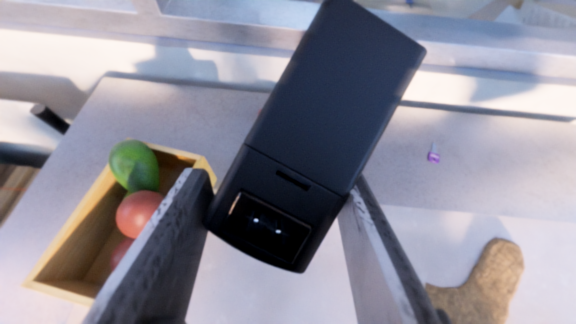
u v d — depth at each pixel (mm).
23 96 663
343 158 77
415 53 77
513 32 481
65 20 471
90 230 317
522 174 462
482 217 411
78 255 308
